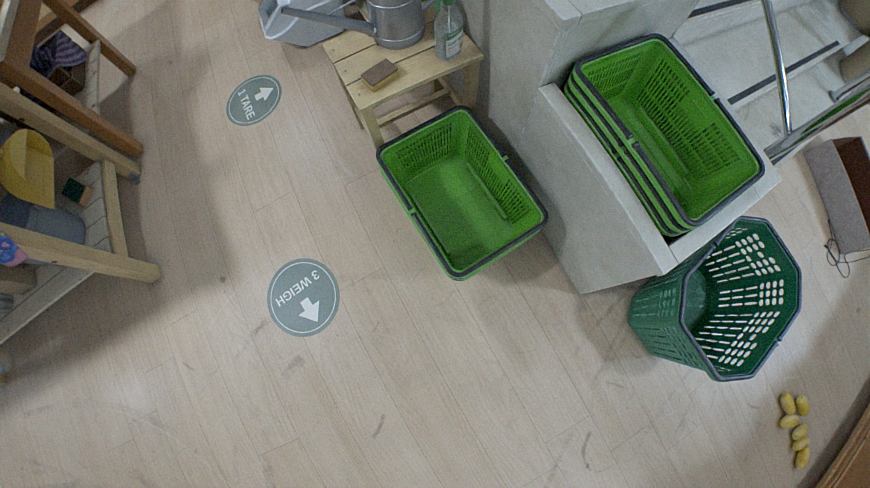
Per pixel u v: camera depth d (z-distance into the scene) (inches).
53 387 42.46
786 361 44.66
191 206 50.71
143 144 53.80
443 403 44.23
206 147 53.31
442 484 41.51
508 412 43.93
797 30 45.00
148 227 49.84
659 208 27.01
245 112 54.84
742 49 42.61
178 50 59.36
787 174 52.95
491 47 35.11
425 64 35.44
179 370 44.42
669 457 41.81
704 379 44.48
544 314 47.07
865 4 42.80
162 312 46.48
